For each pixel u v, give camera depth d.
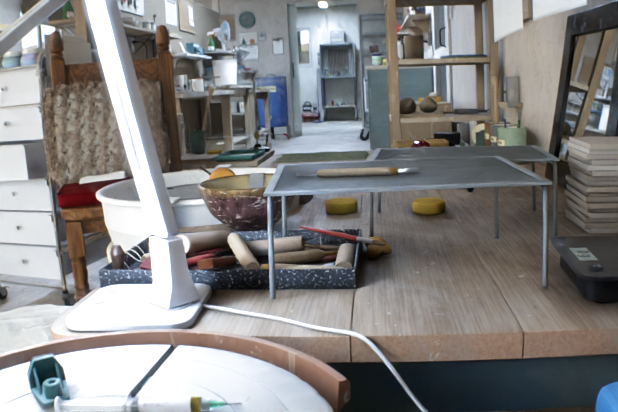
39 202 2.089
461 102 3.610
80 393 0.517
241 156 2.377
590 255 0.738
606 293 0.670
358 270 0.844
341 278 0.791
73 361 0.584
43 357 0.515
